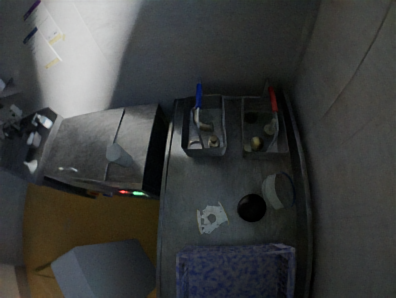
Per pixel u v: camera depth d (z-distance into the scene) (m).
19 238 1.236
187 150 0.666
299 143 0.624
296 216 0.589
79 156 0.820
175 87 0.887
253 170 0.699
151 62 0.709
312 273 0.443
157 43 0.607
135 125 0.875
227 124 0.813
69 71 0.664
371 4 0.122
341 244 0.333
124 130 0.870
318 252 0.452
